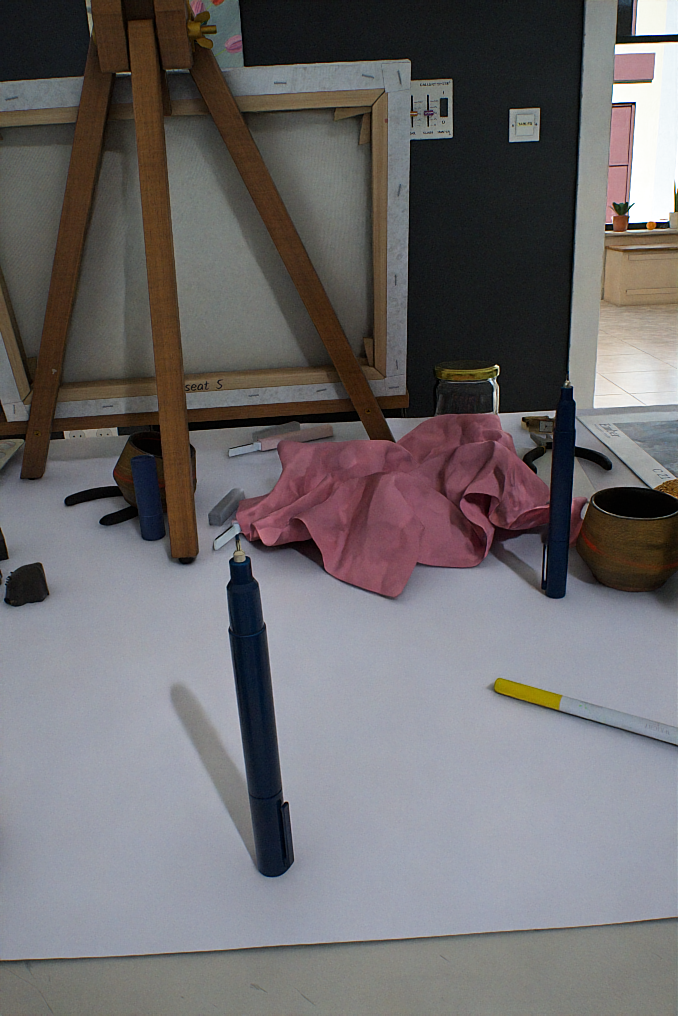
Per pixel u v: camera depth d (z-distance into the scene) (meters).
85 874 0.334
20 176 0.673
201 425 1.276
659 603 0.521
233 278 0.741
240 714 0.300
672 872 0.319
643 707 0.421
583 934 0.297
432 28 2.103
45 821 0.364
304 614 0.534
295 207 0.707
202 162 0.679
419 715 0.425
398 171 0.679
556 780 0.373
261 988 0.283
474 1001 0.274
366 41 2.111
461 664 0.468
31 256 0.714
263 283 0.746
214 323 0.766
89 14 2.036
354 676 0.463
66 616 0.546
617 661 0.462
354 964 0.291
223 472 0.810
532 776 0.376
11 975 0.292
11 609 0.558
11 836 0.357
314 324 0.741
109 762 0.401
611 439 0.843
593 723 0.411
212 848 0.345
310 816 0.360
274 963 0.293
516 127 2.189
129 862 0.340
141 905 0.318
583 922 0.301
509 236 2.310
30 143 0.658
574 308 2.376
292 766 0.392
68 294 0.705
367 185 0.701
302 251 0.699
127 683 0.466
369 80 0.636
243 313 0.762
